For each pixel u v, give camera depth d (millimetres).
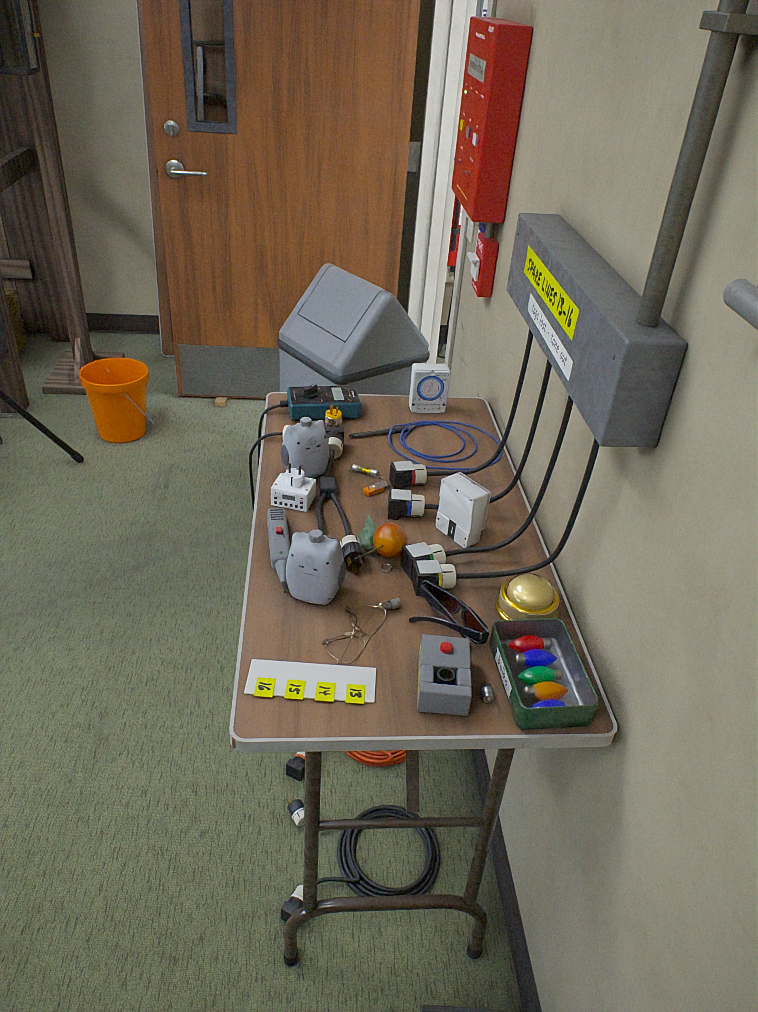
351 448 1625
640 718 1001
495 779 1232
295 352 2451
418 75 3177
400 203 3031
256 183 2968
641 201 1019
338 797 1845
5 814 1756
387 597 1244
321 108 2830
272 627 1171
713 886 818
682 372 901
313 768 1179
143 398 3077
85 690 2065
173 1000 1463
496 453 1509
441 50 2760
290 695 1058
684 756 884
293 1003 1472
